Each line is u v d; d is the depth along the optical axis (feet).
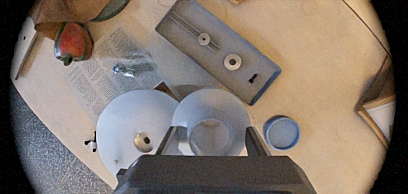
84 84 1.234
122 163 1.119
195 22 1.144
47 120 1.281
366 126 1.128
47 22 1.026
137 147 1.121
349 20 1.082
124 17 1.180
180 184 0.269
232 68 1.116
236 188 0.261
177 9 1.144
